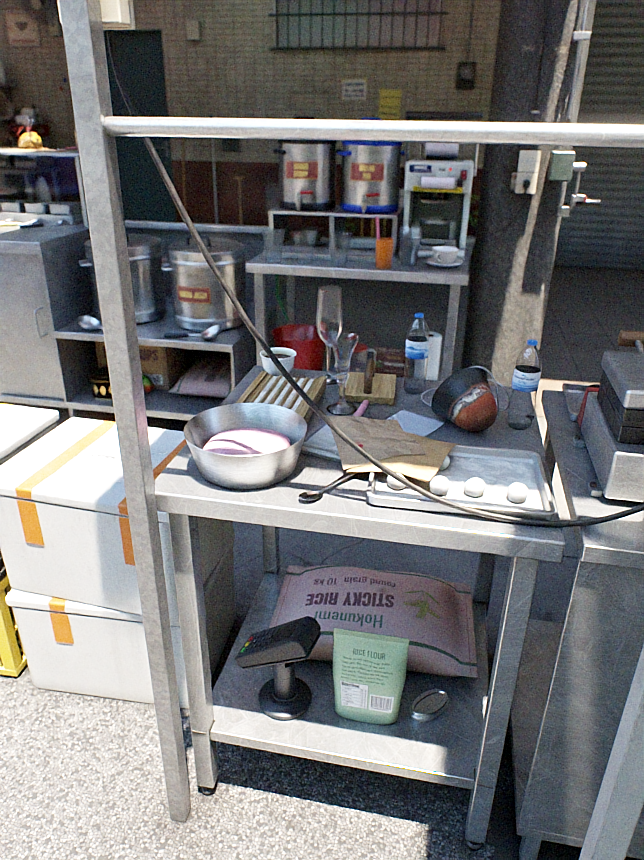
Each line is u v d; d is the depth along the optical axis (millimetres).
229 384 3051
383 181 2722
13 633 1666
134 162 7172
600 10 5663
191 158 6923
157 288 2979
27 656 1627
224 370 3161
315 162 2739
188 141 6855
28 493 1412
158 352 3081
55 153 2956
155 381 3151
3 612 1617
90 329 2851
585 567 970
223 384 3049
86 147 805
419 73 6165
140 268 2875
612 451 1015
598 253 6503
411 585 1619
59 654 1604
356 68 6253
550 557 963
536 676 1573
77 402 3016
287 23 6178
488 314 3098
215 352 3513
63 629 1561
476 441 1244
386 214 2762
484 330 3134
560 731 1115
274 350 1554
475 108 6194
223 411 1196
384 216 2736
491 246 2966
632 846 1197
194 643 1225
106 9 766
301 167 2744
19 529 1471
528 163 2762
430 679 1464
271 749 1319
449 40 6004
